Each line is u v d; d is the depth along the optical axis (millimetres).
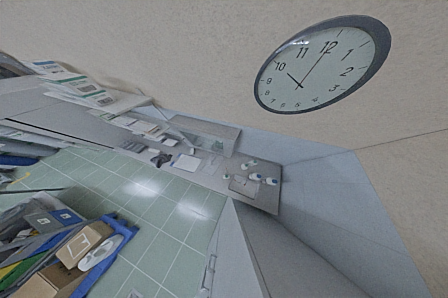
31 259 930
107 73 591
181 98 574
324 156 631
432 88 224
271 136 623
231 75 351
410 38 179
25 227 1034
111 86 723
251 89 375
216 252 635
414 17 161
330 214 463
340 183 480
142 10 268
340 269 358
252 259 258
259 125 562
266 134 622
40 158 1985
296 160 832
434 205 255
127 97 652
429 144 300
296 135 535
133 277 1023
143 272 1046
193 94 508
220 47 286
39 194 1376
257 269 231
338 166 525
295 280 237
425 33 170
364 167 422
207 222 1328
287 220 691
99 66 555
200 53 319
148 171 1816
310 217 546
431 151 292
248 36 246
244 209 770
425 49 184
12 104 653
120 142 1327
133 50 390
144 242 1196
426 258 237
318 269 318
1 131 1523
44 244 964
